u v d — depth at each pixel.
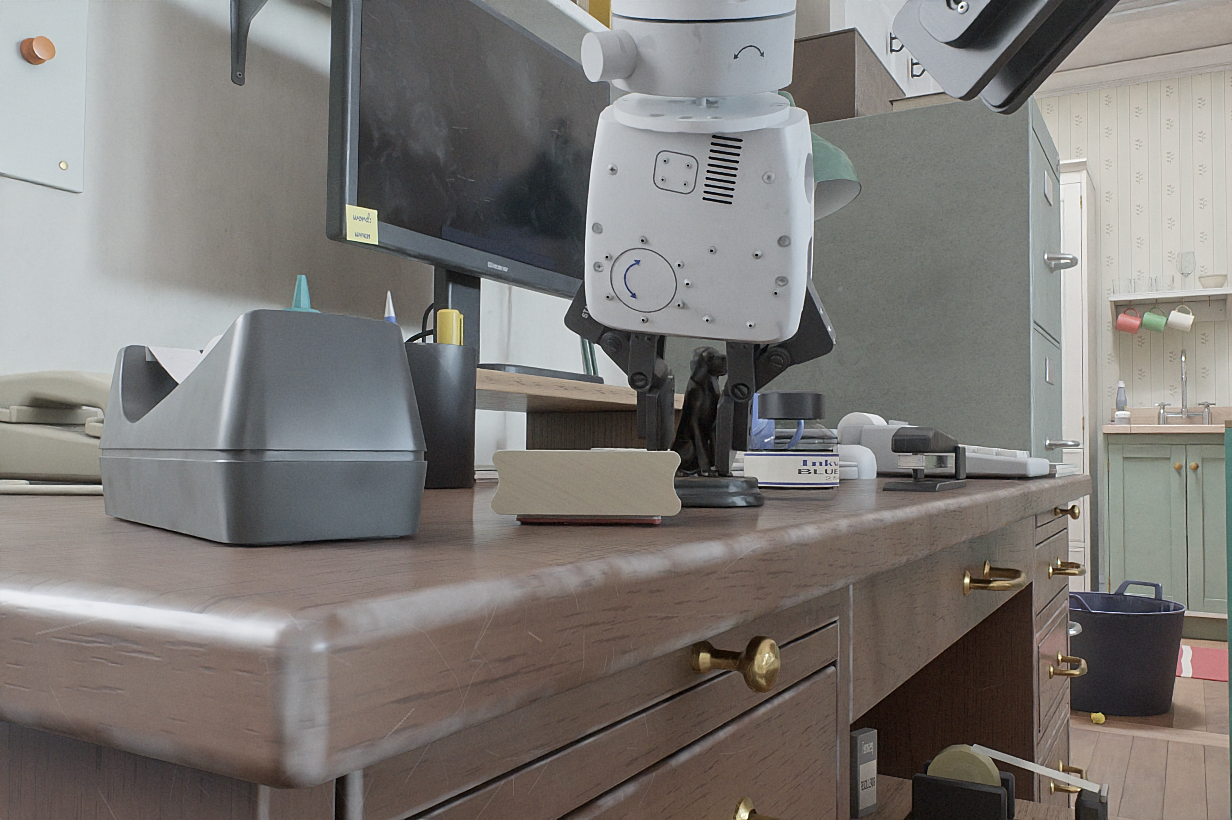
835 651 0.496
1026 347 1.514
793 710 0.443
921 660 0.653
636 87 0.405
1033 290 1.536
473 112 1.029
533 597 0.217
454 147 1.002
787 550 0.352
